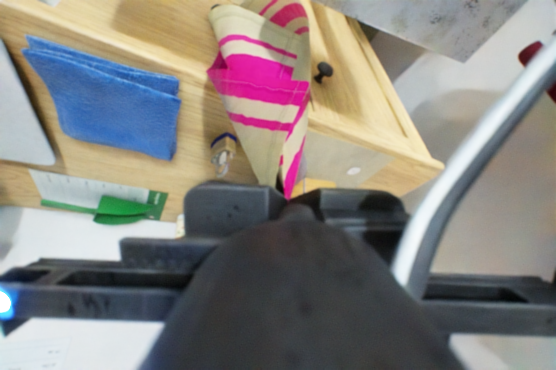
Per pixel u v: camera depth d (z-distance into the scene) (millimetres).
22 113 272
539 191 467
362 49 726
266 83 174
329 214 73
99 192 453
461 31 253
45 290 63
